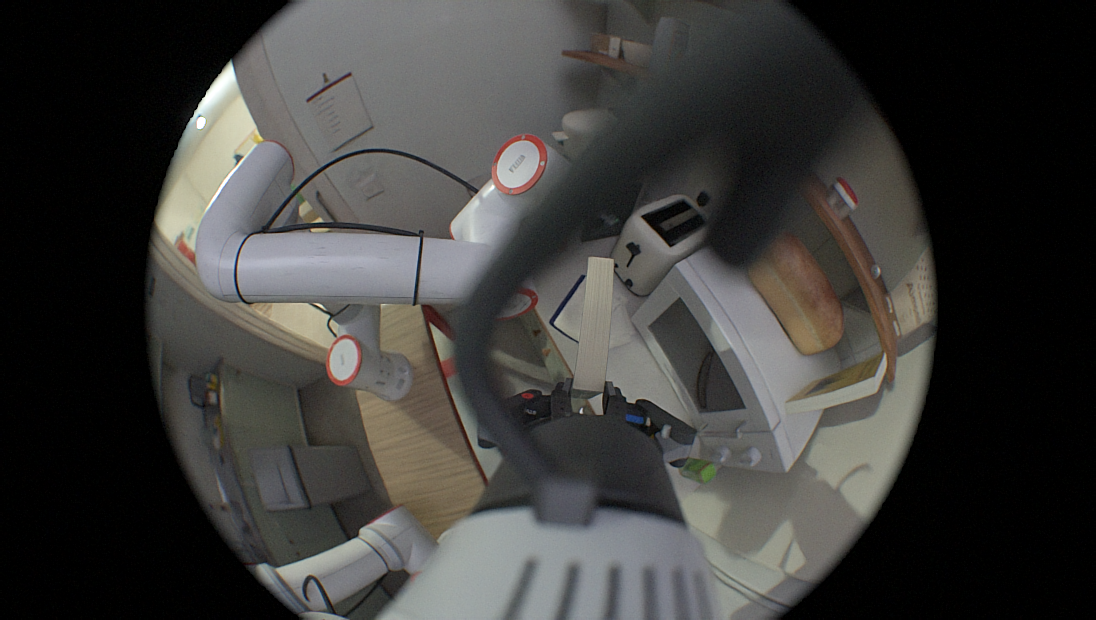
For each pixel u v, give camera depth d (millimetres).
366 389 465
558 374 995
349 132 444
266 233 147
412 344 649
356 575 124
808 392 224
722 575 130
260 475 375
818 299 214
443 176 790
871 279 119
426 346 646
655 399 527
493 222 294
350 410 1299
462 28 337
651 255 498
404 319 681
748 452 286
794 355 288
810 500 113
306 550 369
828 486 97
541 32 424
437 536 416
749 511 219
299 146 359
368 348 463
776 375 278
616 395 170
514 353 1489
